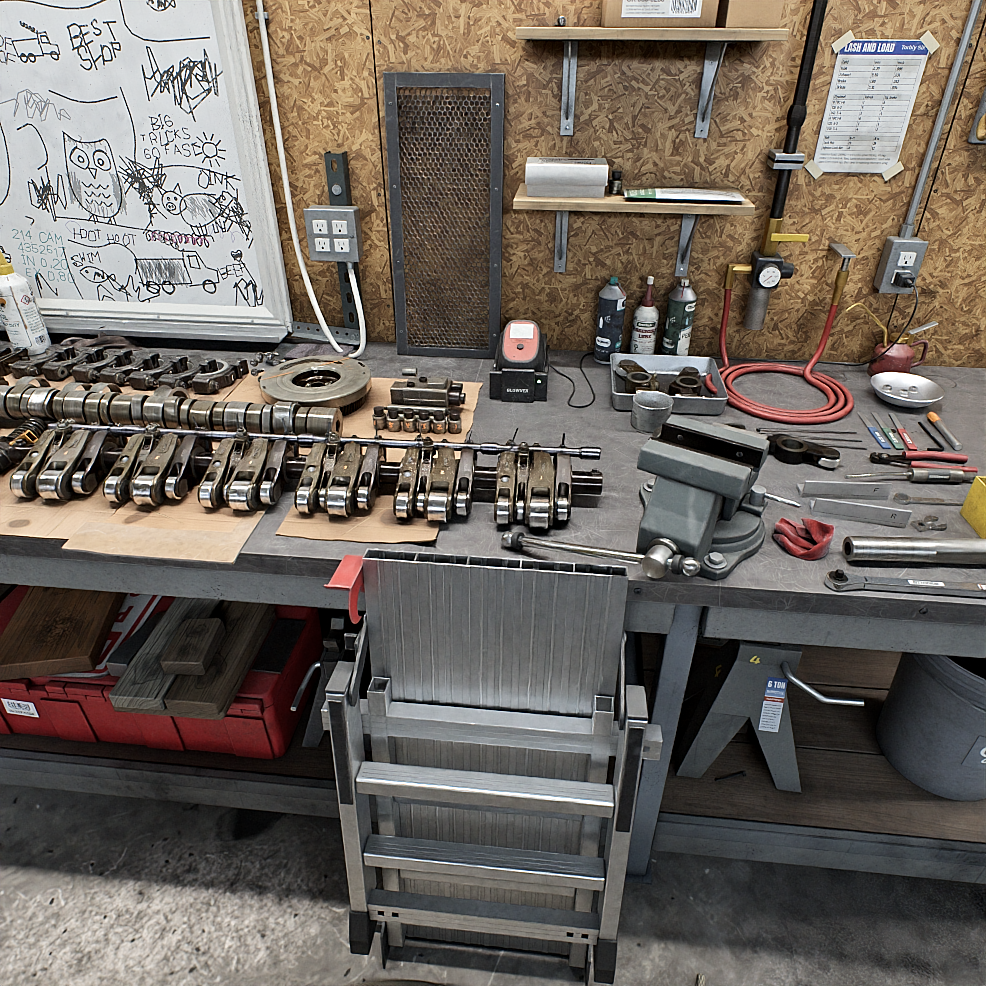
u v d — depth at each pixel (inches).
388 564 42.15
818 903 60.91
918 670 58.13
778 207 60.61
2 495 49.39
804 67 55.04
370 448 49.12
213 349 71.87
